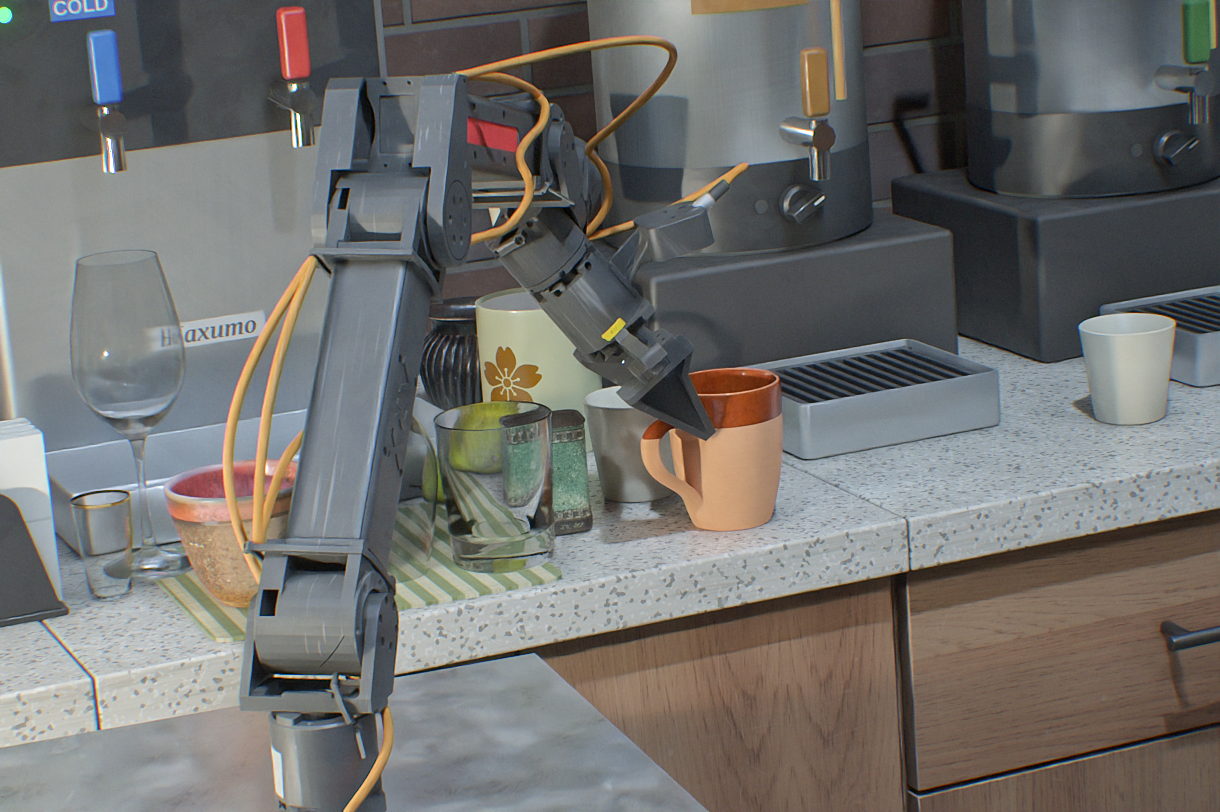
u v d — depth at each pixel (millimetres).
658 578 2177
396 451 1837
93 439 2460
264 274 2489
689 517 2294
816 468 2402
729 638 2232
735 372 2288
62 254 2421
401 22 2830
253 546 1789
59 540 2360
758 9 2524
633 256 2205
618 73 2581
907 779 2334
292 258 2496
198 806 1819
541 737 1891
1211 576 2389
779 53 2538
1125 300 2698
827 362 2569
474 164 1984
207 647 2072
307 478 1815
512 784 1816
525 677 2004
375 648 1767
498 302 2538
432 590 2151
